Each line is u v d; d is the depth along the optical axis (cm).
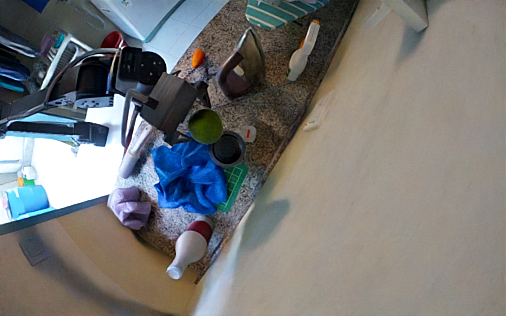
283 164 42.5
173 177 51.8
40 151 147.5
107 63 22.0
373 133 13.2
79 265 26.6
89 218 45.5
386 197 8.4
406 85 10.6
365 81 19.7
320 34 59.4
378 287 5.1
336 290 7.3
